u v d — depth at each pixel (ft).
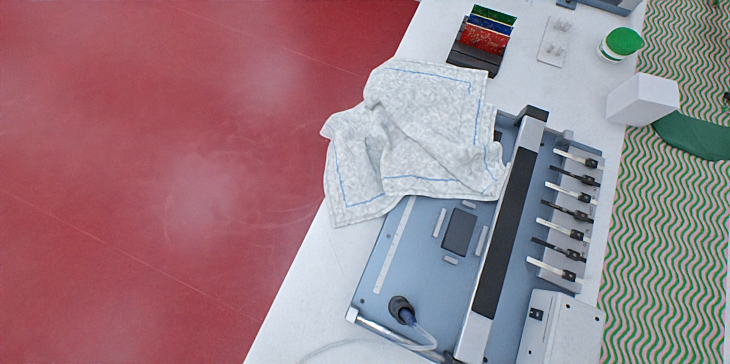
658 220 1.933
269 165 4.649
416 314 1.672
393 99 2.031
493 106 1.991
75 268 4.151
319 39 5.444
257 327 3.915
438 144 1.886
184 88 5.101
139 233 4.307
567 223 1.792
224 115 4.933
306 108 4.978
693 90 2.252
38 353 3.815
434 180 1.914
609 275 1.823
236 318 3.949
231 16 5.616
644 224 1.924
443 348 1.617
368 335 1.718
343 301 1.777
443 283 1.725
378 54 5.337
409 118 2.059
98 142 4.772
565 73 2.304
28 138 4.793
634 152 2.087
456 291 1.711
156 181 4.562
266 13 5.641
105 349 3.831
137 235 4.298
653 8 2.513
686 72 2.305
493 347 1.619
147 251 4.226
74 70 5.218
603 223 1.929
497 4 2.529
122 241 4.271
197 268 4.153
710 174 2.035
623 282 1.810
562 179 1.883
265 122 4.892
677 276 1.822
